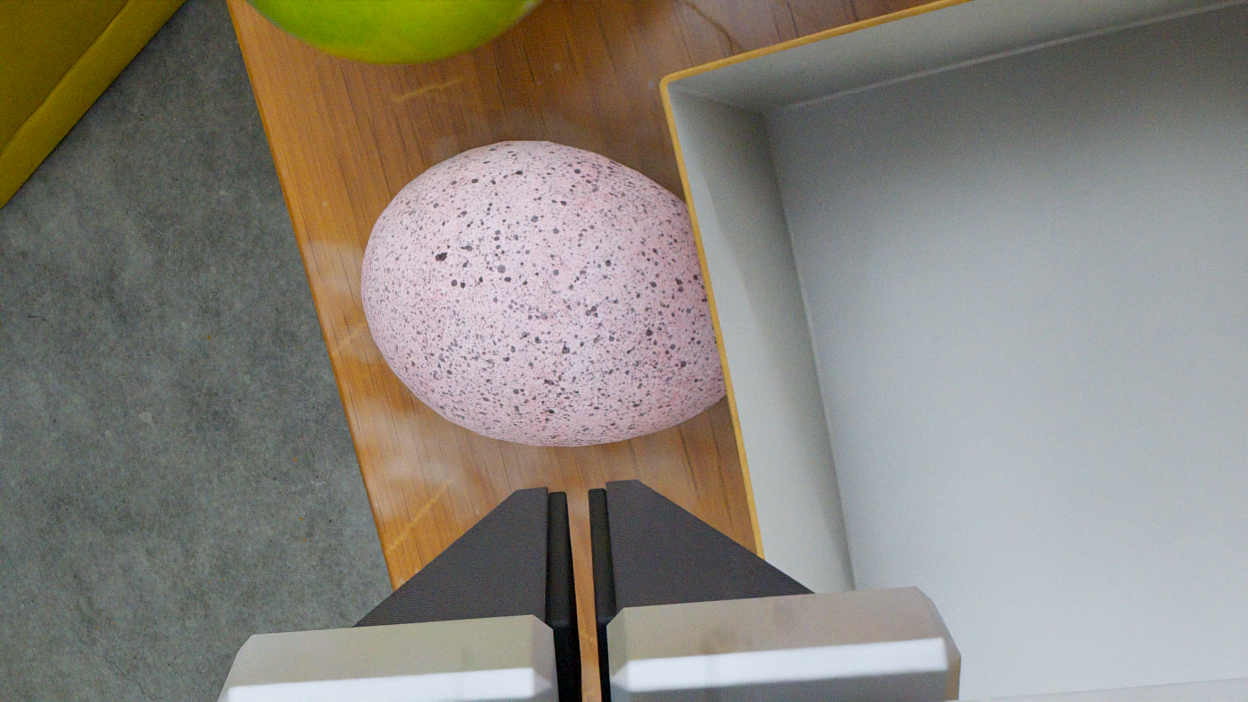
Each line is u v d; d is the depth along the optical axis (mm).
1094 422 239
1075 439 242
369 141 313
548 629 112
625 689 102
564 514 147
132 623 1589
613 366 243
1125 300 230
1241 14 205
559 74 284
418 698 106
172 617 1554
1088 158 227
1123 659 245
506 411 257
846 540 272
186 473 1494
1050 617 252
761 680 99
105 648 1622
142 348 1486
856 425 266
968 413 252
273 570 1461
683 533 133
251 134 1346
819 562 250
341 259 325
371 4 242
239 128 1352
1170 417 230
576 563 310
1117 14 206
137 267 1464
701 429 286
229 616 1508
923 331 254
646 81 273
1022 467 249
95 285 1502
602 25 275
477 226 245
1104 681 248
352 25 249
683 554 128
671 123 209
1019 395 246
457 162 257
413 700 106
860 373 263
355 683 108
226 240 1393
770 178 258
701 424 286
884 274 255
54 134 1445
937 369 254
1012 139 235
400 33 250
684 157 211
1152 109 218
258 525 1457
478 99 295
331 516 1404
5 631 1710
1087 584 246
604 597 128
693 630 105
